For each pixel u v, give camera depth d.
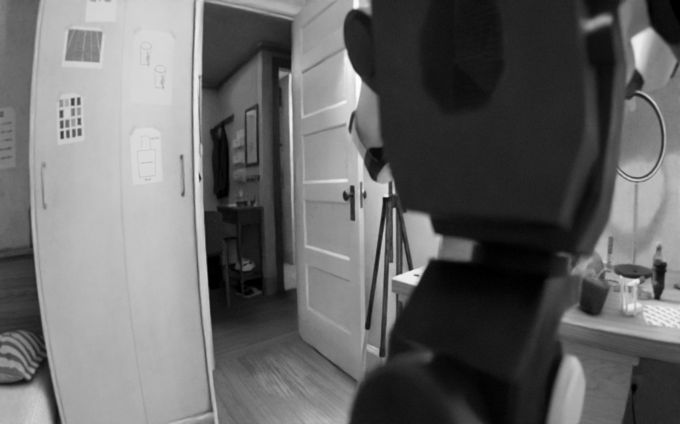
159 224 1.444
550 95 0.195
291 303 3.508
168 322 1.476
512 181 0.226
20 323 1.323
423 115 0.284
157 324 1.440
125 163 1.330
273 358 2.375
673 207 0.791
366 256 2.150
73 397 1.138
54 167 1.097
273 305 3.454
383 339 1.413
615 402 0.557
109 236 1.271
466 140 0.254
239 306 3.421
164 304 1.463
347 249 2.086
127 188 1.341
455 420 0.184
